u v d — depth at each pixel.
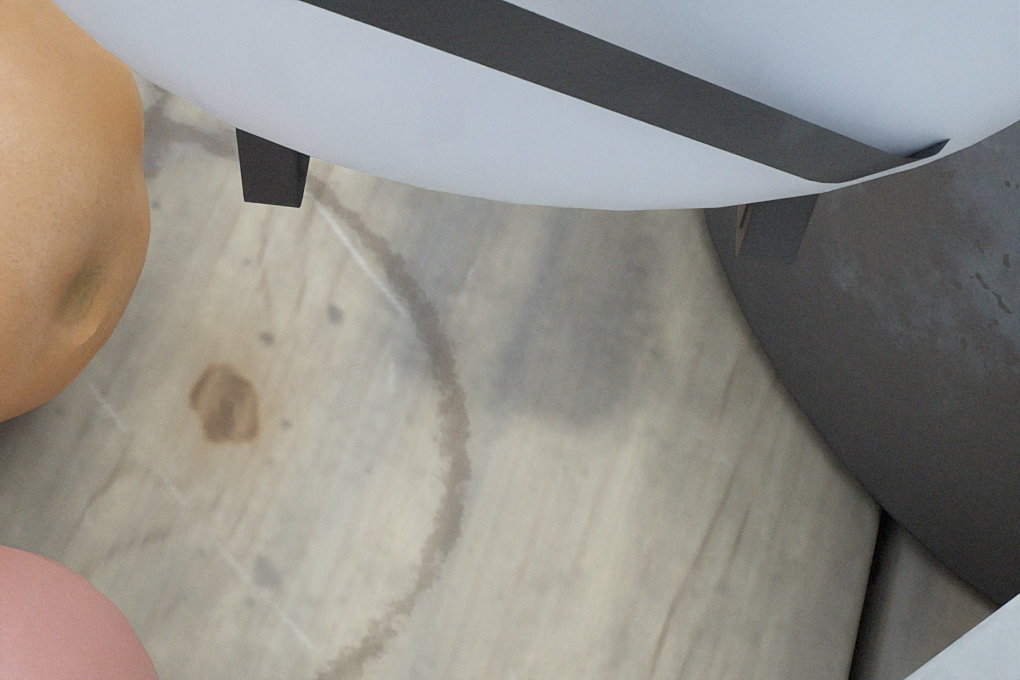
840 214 0.329
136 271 0.283
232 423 0.318
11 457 0.302
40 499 0.301
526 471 0.334
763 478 0.350
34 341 0.264
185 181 0.336
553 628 0.322
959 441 0.328
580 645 0.322
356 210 0.345
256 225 0.337
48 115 0.255
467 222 0.353
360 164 0.113
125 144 0.269
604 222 0.364
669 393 0.351
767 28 0.095
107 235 0.270
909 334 0.325
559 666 0.319
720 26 0.095
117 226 0.271
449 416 0.333
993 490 0.330
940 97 0.104
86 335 0.277
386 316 0.338
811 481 0.354
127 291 0.283
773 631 0.337
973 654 0.135
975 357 0.315
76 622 0.239
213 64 0.107
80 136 0.258
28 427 0.306
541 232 0.357
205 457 0.314
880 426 0.340
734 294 0.367
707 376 0.356
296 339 0.329
